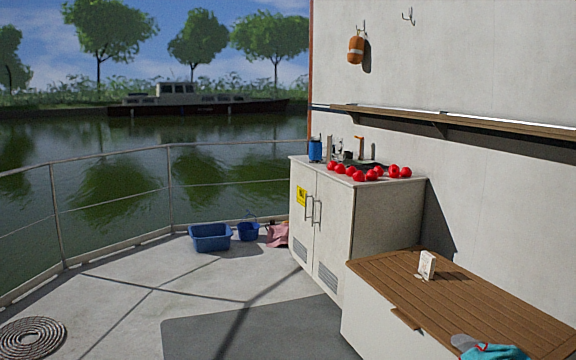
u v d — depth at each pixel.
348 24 2.430
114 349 1.442
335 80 2.661
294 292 2.035
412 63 1.843
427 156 1.779
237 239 2.809
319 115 2.944
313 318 1.771
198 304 1.878
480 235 1.450
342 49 2.534
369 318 1.376
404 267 1.474
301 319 1.764
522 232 1.241
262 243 2.743
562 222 1.074
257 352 1.501
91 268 2.186
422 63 1.769
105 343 1.475
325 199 1.910
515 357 0.844
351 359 1.445
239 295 1.992
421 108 1.803
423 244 1.816
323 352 1.500
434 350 1.011
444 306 1.164
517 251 1.260
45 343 1.389
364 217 1.683
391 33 1.991
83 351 1.396
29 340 1.401
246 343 1.563
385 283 1.349
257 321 1.743
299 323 1.729
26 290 1.781
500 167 1.347
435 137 1.716
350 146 2.509
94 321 1.631
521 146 1.245
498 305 1.124
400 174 1.806
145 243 2.652
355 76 2.396
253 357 1.466
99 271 2.157
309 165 2.059
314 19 2.926
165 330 1.624
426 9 1.696
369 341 1.372
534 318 1.016
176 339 1.562
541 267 1.149
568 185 1.054
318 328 1.684
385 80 2.084
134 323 1.656
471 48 1.451
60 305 1.727
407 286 1.314
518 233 1.259
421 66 1.778
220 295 1.983
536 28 1.132
